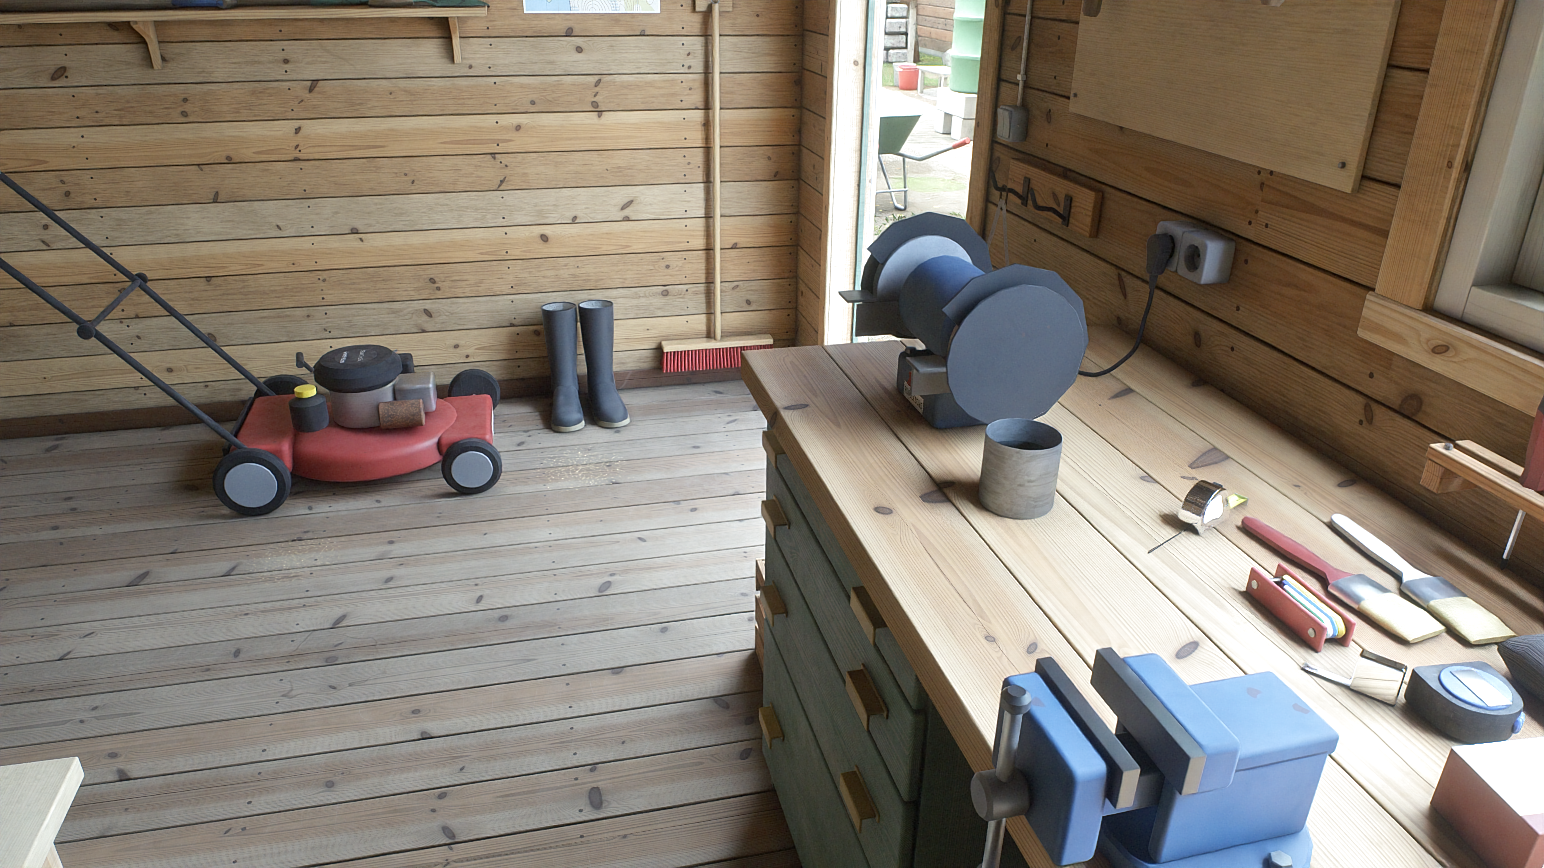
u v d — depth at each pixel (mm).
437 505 2923
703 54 3322
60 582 2528
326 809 1878
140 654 2277
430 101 3178
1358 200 1210
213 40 2963
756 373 1512
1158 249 1496
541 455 3224
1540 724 831
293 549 2694
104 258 2924
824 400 1424
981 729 823
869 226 3278
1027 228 2017
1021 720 629
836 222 3244
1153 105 1564
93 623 2377
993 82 2073
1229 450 1300
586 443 3308
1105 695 693
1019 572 1034
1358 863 700
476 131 3247
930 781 1134
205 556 2654
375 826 1845
